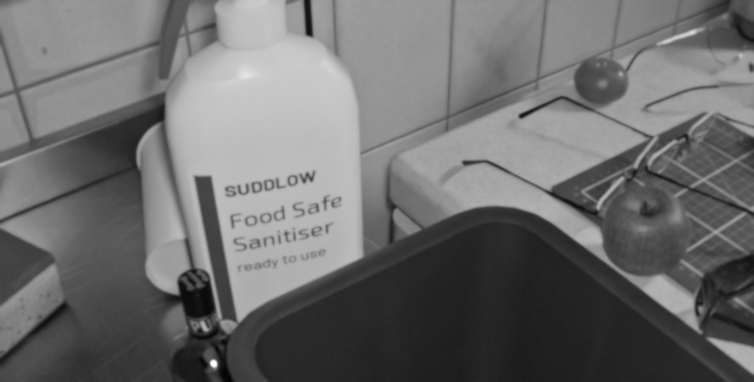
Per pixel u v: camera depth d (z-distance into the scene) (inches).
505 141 27.68
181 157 15.23
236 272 17.02
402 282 13.81
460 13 34.01
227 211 15.97
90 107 25.46
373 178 35.95
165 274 20.68
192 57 15.18
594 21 40.36
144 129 25.40
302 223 16.70
